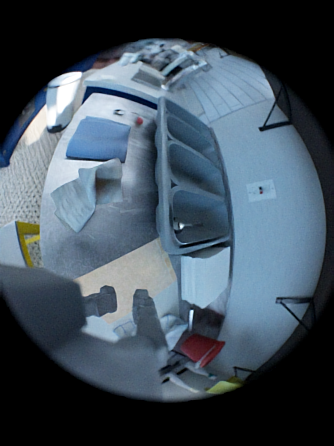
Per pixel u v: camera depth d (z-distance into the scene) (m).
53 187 0.149
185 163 0.333
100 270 0.203
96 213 0.213
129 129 0.263
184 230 0.352
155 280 0.279
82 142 0.164
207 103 0.427
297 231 0.200
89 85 0.151
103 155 0.210
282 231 0.250
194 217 0.400
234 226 0.409
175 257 0.336
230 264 0.392
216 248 0.394
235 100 0.286
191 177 0.402
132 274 0.243
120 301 0.214
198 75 0.382
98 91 0.217
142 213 0.282
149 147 0.308
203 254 0.341
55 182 0.151
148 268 0.271
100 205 0.219
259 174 0.311
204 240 0.273
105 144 0.203
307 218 0.165
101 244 0.214
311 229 0.149
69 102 0.355
